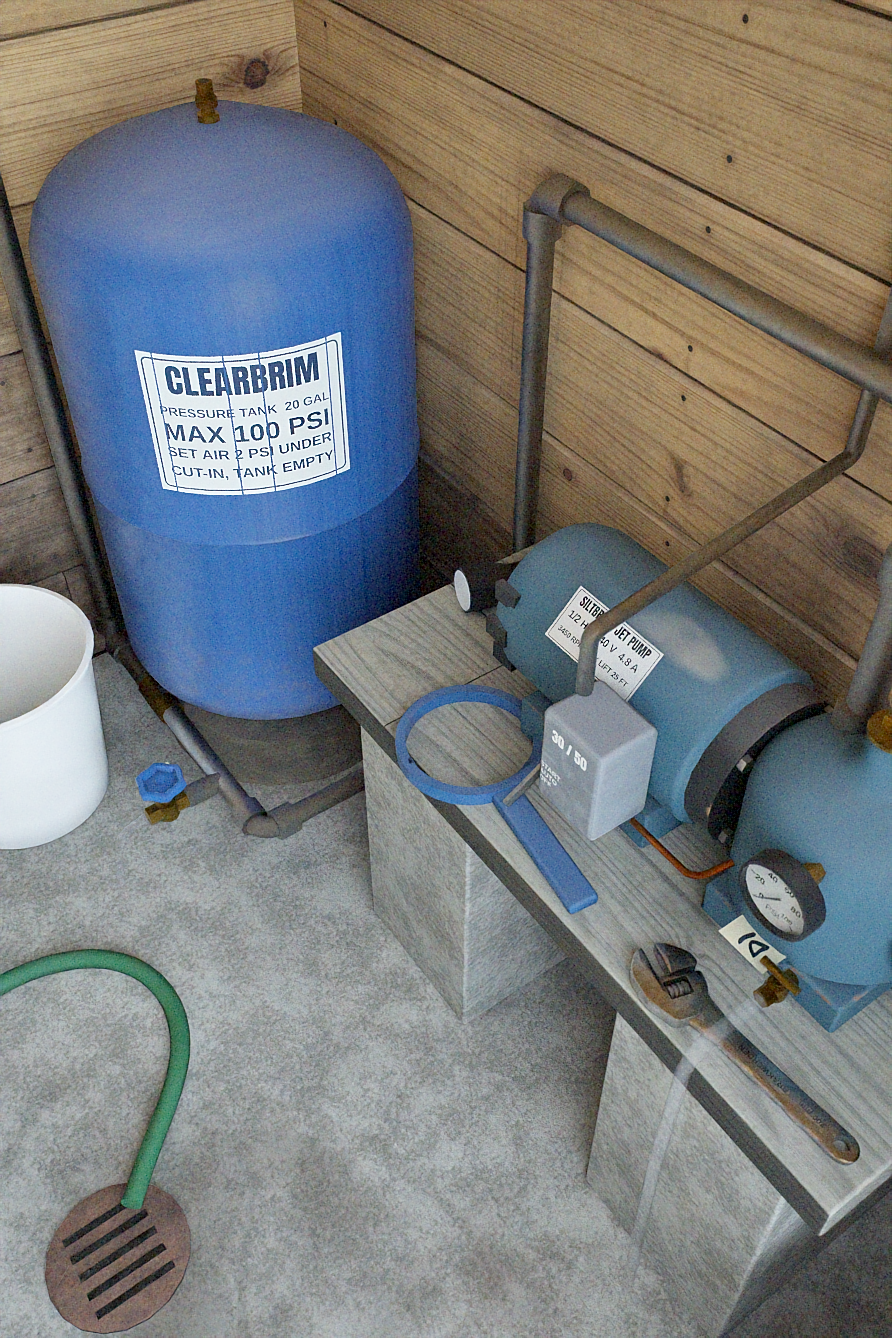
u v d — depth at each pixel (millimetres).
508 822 1057
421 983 1429
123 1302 1183
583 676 931
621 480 1272
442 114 1267
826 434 1014
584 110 1092
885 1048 919
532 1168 1278
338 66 1390
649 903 1008
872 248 903
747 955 909
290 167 1165
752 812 880
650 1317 1179
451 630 1240
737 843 928
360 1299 1189
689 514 1204
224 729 1589
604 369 1219
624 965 967
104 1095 1333
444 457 1564
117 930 1479
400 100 1318
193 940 1470
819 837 836
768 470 1087
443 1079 1346
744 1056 903
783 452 1063
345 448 1279
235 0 1375
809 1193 845
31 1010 1405
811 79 888
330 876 1535
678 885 1021
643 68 1015
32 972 1419
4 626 1588
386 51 1302
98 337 1172
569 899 997
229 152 1154
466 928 1253
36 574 1663
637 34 1005
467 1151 1290
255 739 1576
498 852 1047
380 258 1192
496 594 1066
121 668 1795
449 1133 1303
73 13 1285
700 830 1062
